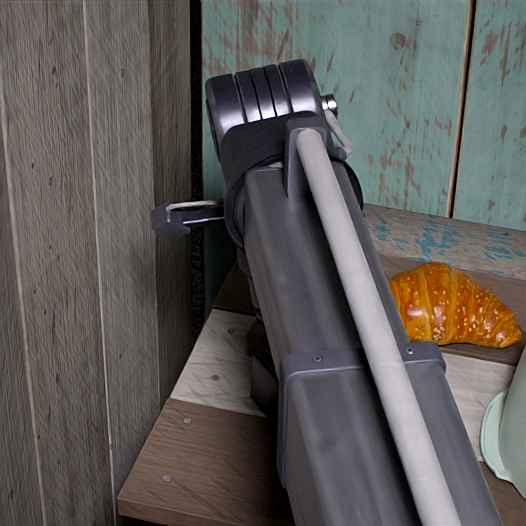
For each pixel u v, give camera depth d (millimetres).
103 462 1373
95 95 1174
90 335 1270
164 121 1368
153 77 1311
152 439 1187
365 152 1427
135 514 1141
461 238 1413
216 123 936
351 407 691
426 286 1273
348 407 691
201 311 2666
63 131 1119
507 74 1337
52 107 1088
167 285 1478
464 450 669
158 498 1136
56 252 1152
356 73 1380
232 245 1538
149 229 1384
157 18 1291
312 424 682
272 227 820
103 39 1168
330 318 757
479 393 1238
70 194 1159
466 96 1364
